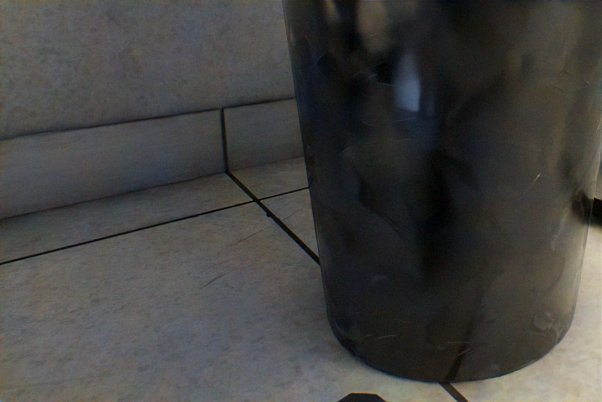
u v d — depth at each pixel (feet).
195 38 1.894
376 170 0.953
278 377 1.080
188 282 1.370
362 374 1.095
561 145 0.993
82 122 1.739
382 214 0.978
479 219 0.968
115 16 1.737
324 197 1.056
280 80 2.108
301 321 1.242
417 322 1.033
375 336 1.075
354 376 1.089
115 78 1.771
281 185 1.932
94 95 1.744
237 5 1.957
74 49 1.689
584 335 1.227
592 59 0.985
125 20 1.756
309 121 1.029
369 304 1.057
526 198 0.986
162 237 1.572
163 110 1.876
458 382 1.083
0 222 1.625
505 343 1.073
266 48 2.051
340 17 0.892
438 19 0.852
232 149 2.021
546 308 1.107
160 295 1.317
